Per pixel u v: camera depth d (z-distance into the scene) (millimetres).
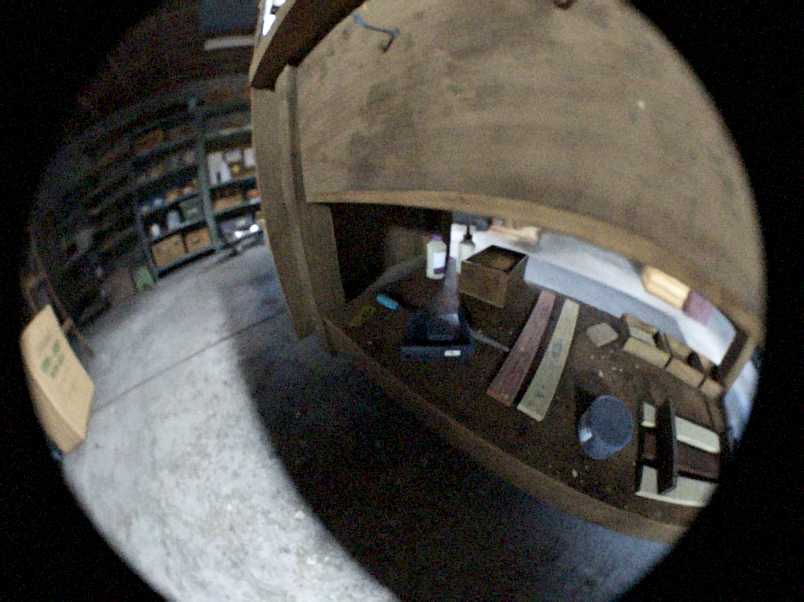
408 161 204
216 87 1247
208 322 818
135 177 1004
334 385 554
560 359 349
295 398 510
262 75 261
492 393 318
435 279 715
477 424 282
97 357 423
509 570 121
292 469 339
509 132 121
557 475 176
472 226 2157
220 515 192
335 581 133
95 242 752
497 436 258
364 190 274
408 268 853
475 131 140
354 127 235
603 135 69
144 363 521
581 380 307
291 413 468
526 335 425
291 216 458
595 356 348
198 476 252
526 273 1112
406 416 468
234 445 359
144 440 251
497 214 162
